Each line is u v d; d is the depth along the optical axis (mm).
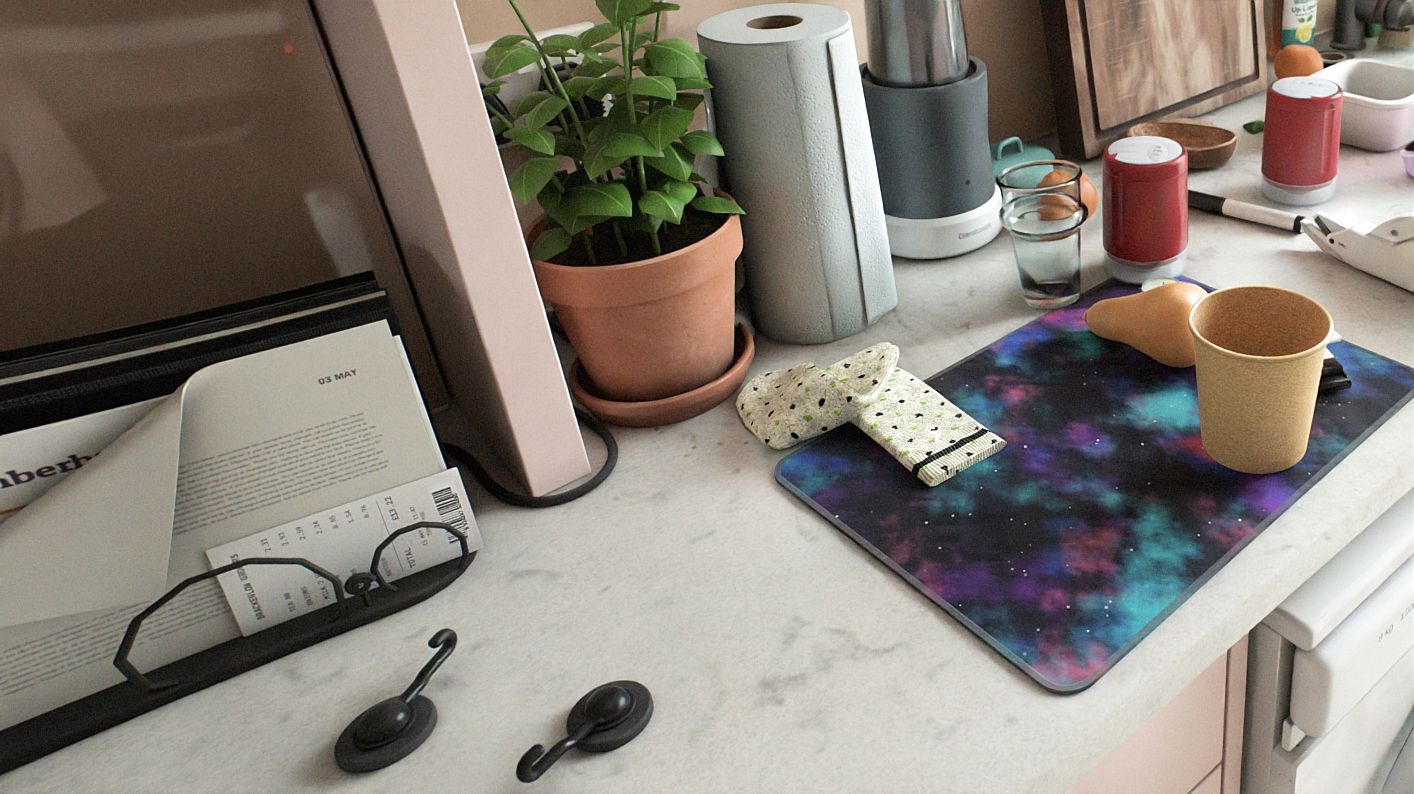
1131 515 718
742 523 725
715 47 811
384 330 642
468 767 564
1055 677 603
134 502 590
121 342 625
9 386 591
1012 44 1260
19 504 583
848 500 738
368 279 685
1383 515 792
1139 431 797
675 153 782
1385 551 759
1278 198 1158
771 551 701
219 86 690
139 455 587
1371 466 763
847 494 743
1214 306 775
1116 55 1250
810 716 588
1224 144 1215
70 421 582
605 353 790
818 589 670
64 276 676
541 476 747
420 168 650
